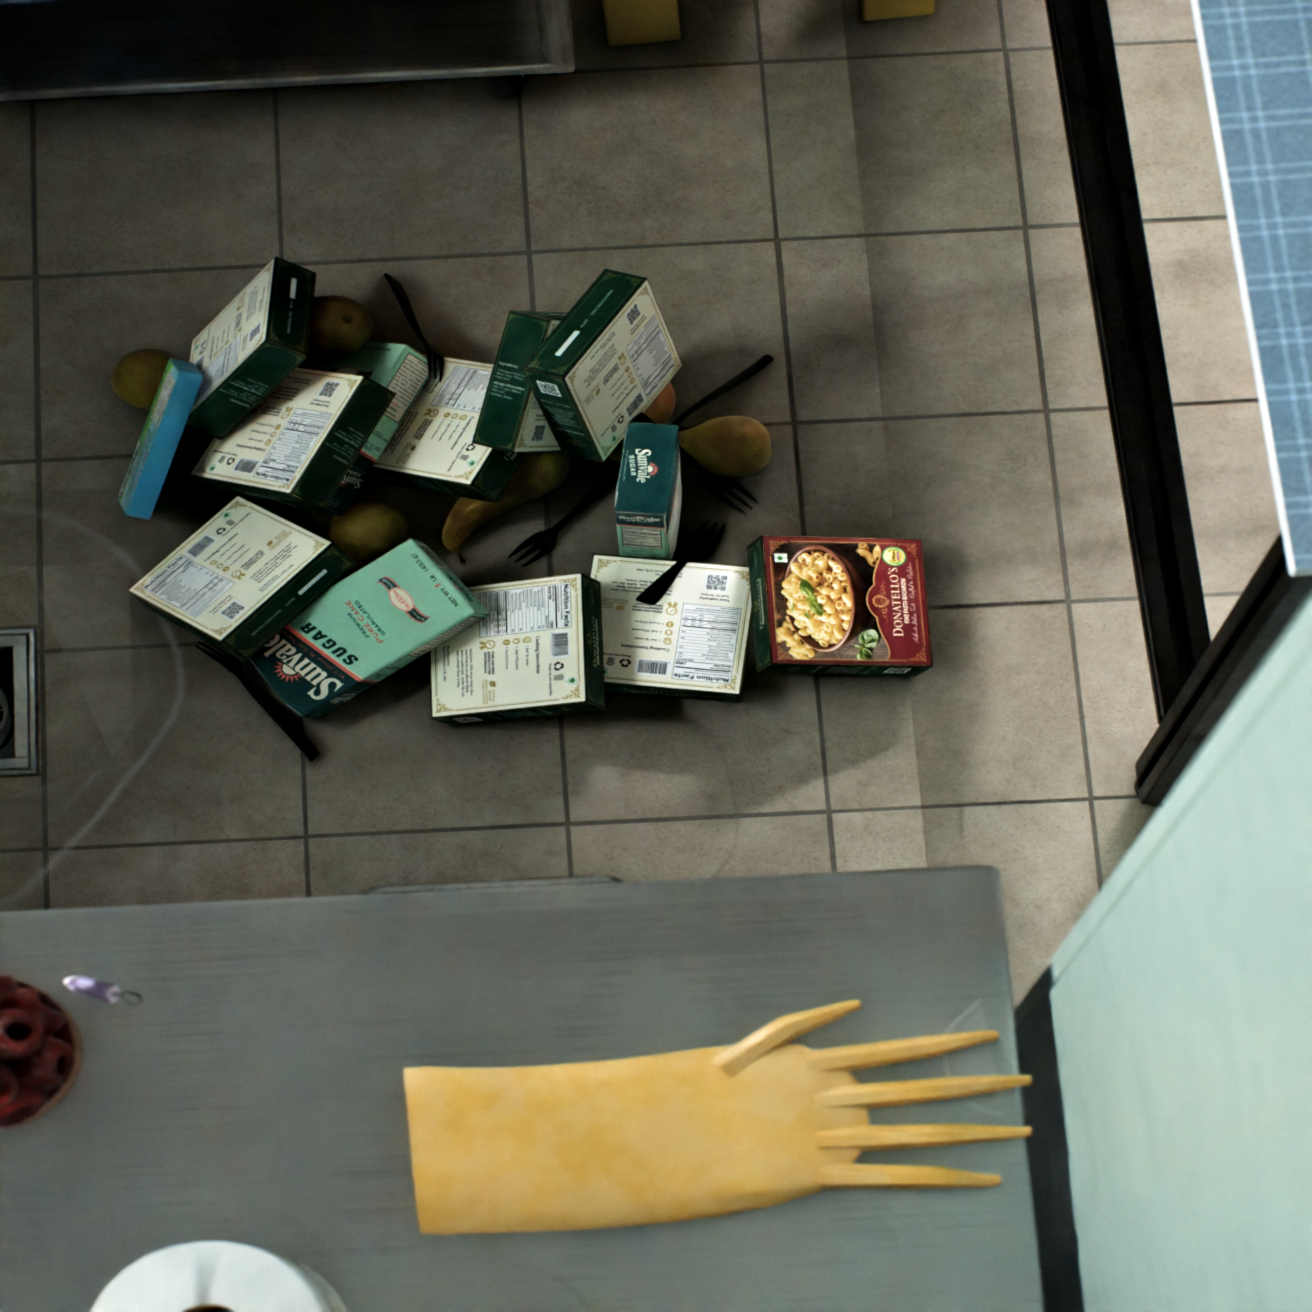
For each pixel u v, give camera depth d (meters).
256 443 2.716
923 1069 1.739
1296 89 1.944
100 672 2.749
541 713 2.686
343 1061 1.748
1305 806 0.971
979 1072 1.738
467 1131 1.722
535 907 1.770
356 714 2.732
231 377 2.680
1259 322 1.901
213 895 2.690
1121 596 2.747
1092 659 2.731
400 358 2.737
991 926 1.761
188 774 2.721
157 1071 1.749
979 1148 1.726
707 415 2.803
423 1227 1.710
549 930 1.766
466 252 2.852
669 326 2.827
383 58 2.754
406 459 2.734
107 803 2.715
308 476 2.664
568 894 1.772
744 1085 1.723
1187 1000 1.247
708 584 2.719
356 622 2.684
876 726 2.718
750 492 2.781
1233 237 1.932
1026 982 2.652
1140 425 2.566
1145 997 1.369
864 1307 1.704
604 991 1.756
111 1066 1.750
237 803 2.713
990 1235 1.713
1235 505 2.767
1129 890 1.394
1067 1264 1.784
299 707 2.695
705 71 2.898
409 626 2.673
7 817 2.714
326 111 2.895
